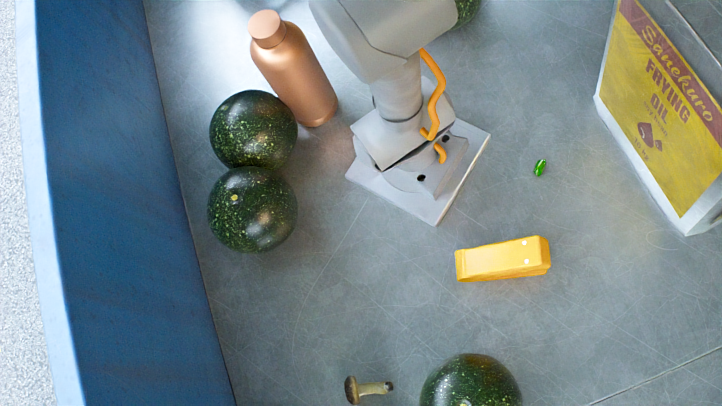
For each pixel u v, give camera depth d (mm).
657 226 739
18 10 682
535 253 702
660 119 615
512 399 632
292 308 821
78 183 639
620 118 728
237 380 807
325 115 873
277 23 699
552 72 836
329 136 886
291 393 785
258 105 798
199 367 738
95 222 643
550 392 710
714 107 491
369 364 774
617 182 769
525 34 864
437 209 801
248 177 770
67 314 534
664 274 719
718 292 695
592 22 845
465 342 754
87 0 827
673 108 572
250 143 791
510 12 880
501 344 743
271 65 731
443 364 665
